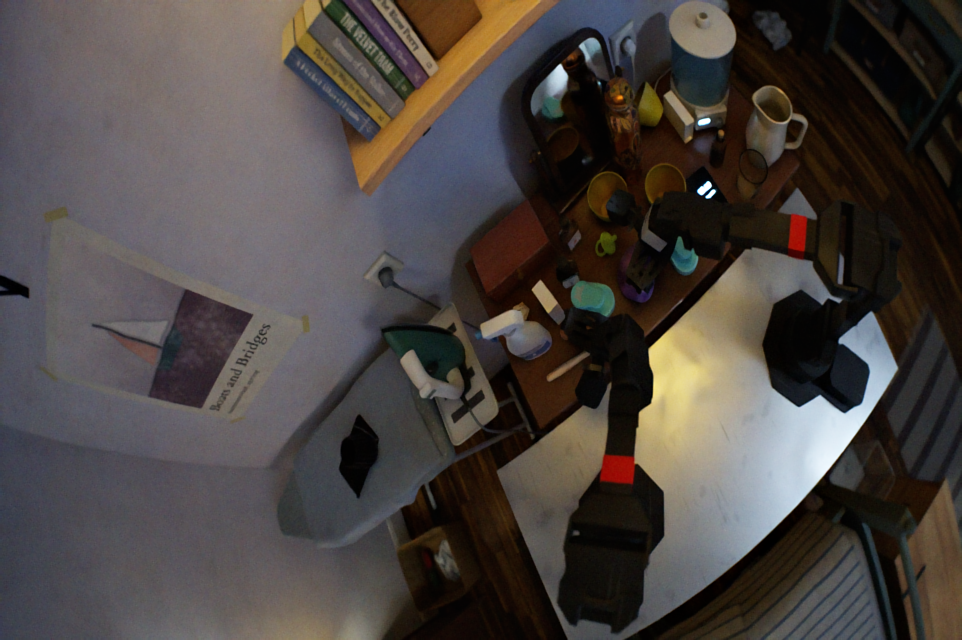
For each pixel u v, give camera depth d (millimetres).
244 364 830
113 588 477
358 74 385
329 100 396
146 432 750
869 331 430
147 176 391
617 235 795
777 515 486
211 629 711
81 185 301
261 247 637
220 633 731
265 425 1092
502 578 1545
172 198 447
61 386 440
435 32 407
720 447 595
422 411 948
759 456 542
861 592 400
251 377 881
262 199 569
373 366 1067
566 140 733
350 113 425
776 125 495
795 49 1229
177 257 521
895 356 753
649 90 726
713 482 586
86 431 572
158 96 333
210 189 489
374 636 1262
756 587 720
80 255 356
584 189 847
